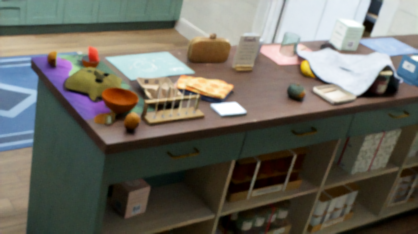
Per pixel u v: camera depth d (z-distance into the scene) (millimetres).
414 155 3106
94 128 1796
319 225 2917
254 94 2234
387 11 3563
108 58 2269
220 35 4956
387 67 2447
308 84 2420
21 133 3440
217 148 2097
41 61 2140
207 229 2415
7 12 4512
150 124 1873
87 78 1986
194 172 2437
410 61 2638
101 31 5105
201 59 2393
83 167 1942
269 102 2196
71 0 4736
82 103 1919
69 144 2013
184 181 2510
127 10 5069
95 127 1802
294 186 2616
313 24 4701
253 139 2180
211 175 2339
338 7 4742
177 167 2037
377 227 3276
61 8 4727
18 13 4563
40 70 2089
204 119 1980
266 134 2206
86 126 1830
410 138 2910
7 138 3367
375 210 3150
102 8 4927
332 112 2260
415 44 3202
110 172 1841
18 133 3434
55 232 2247
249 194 2478
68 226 2126
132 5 5069
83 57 2182
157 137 1827
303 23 4639
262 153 2255
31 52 4459
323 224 2935
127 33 5178
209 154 2091
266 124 2082
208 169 2351
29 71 4166
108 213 2236
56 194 2182
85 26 5001
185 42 5248
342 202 2949
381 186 3096
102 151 1760
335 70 2610
